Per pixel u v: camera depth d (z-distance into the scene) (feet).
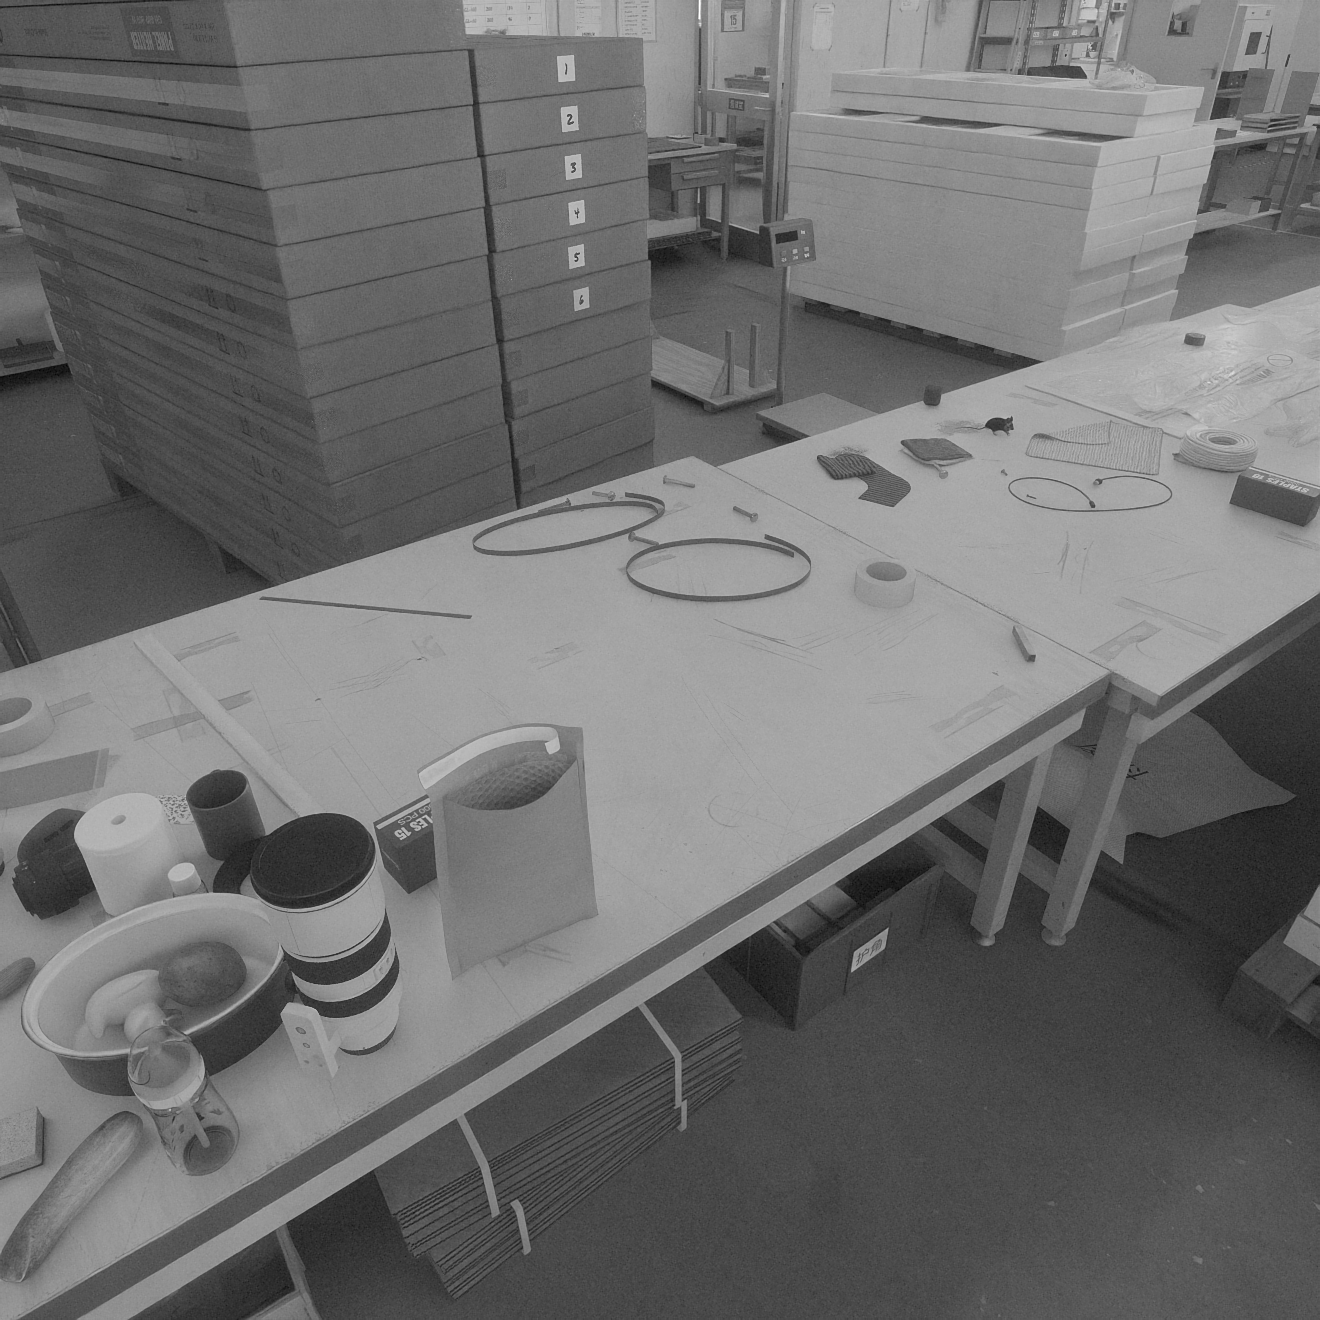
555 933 4.058
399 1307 5.029
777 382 14.794
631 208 9.672
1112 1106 5.864
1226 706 9.045
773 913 4.569
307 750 5.055
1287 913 7.041
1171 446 8.106
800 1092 5.984
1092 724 8.637
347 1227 5.364
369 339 8.185
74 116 8.957
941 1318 4.944
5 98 10.080
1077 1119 5.802
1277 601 6.088
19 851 4.262
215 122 7.176
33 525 12.559
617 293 9.942
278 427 8.669
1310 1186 5.438
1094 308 16.088
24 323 17.608
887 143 16.856
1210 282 21.494
